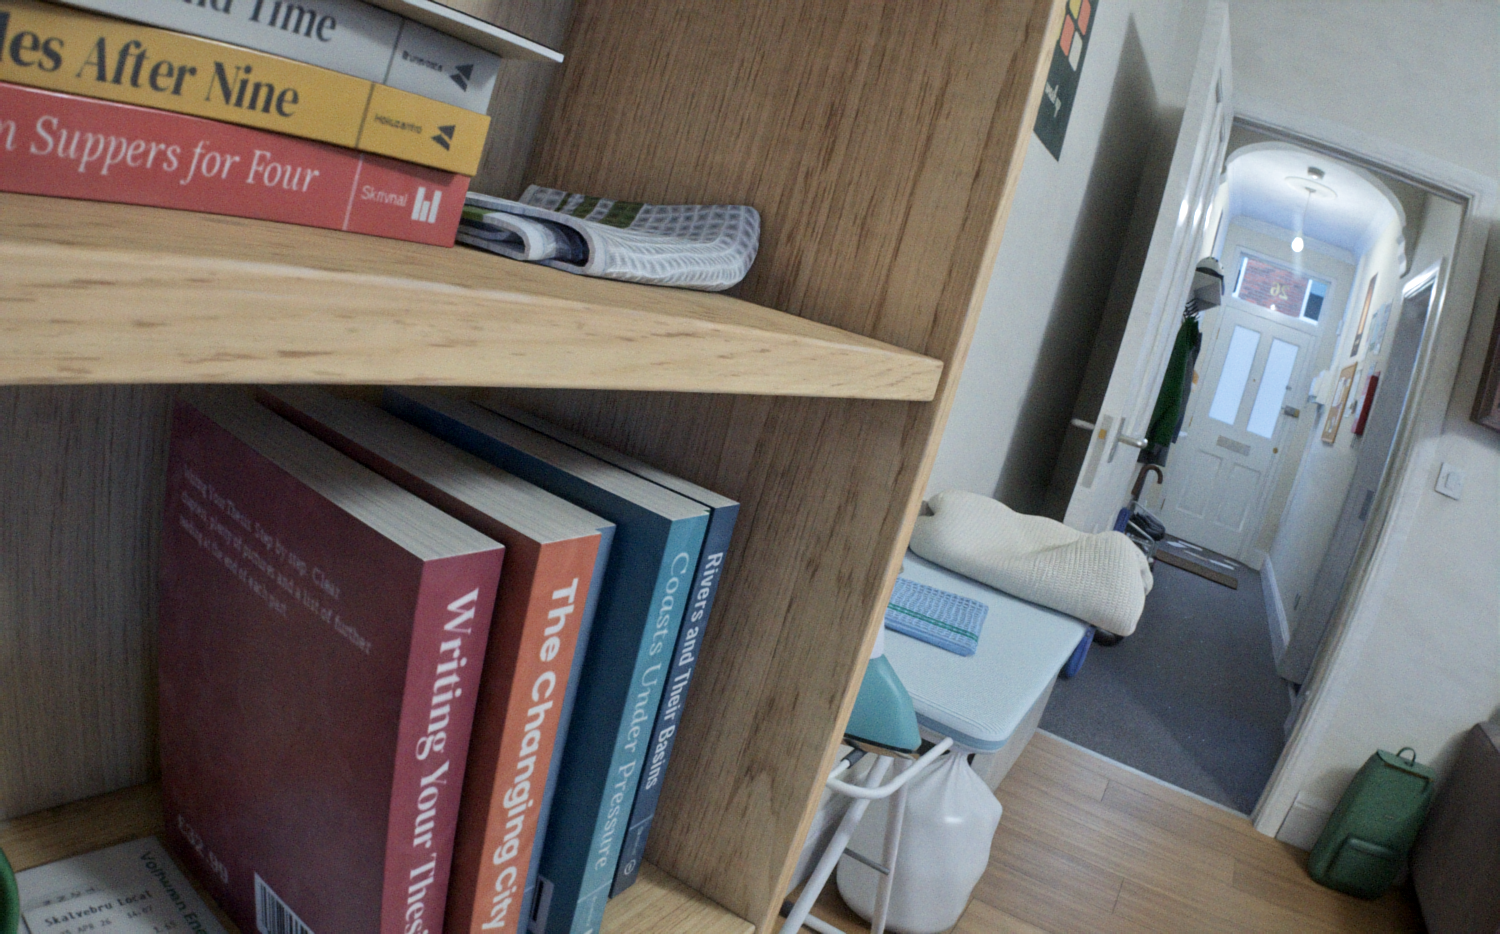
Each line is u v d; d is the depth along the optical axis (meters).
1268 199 6.250
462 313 0.169
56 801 0.370
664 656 0.392
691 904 0.499
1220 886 2.115
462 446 0.413
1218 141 2.291
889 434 0.445
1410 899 2.157
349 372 0.150
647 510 0.366
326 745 0.297
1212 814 2.540
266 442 0.319
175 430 0.340
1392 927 1.988
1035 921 1.835
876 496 0.450
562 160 0.531
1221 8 1.688
